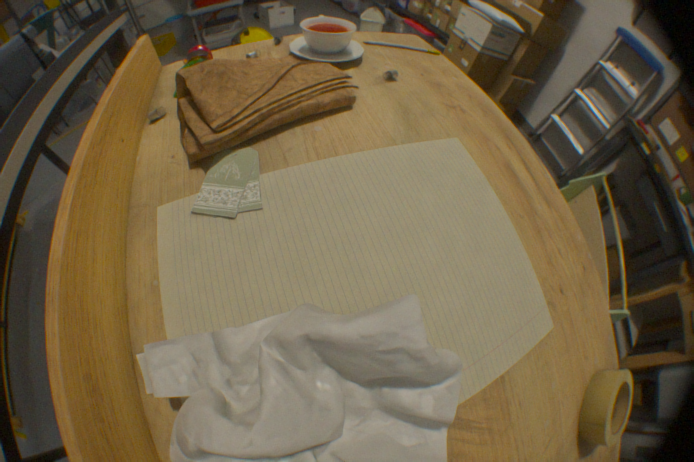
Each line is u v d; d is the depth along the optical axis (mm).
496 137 295
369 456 122
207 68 230
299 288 203
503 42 857
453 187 249
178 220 228
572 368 153
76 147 1406
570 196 641
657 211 323
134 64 257
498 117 320
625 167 655
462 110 316
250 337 177
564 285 198
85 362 112
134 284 200
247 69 281
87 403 95
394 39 425
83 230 151
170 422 149
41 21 218
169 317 189
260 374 127
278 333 144
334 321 137
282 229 225
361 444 136
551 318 182
